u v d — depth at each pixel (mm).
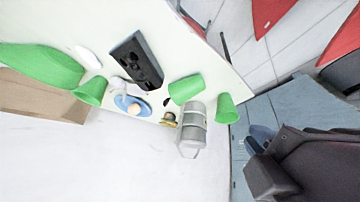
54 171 335
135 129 597
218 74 222
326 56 241
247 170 79
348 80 571
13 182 303
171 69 226
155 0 109
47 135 348
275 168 57
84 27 146
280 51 563
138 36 131
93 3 123
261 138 93
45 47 174
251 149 113
